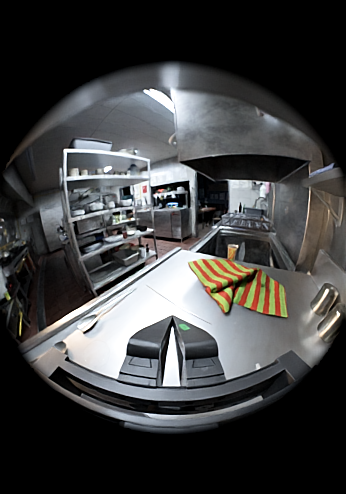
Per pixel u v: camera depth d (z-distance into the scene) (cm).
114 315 25.2
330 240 17.9
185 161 50.2
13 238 149.5
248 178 77.1
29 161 77.9
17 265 85.6
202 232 415.4
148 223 360.2
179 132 39.8
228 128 28.9
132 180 141.6
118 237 139.1
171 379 11.9
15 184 64.0
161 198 485.2
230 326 20.8
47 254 308.5
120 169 356.2
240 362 12.7
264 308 22.5
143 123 126.7
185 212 308.0
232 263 39.6
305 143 14.0
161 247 302.5
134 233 168.9
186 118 34.7
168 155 290.6
